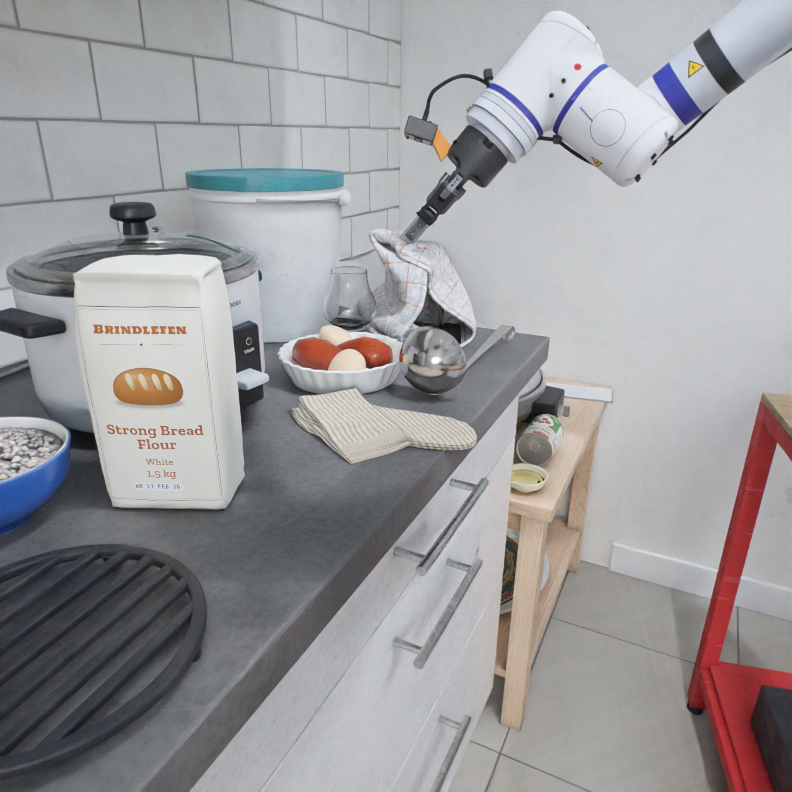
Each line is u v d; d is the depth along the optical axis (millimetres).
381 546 527
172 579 451
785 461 1584
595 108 794
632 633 1658
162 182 1028
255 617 416
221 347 496
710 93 854
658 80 876
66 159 870
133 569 433
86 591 438
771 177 1396
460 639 989
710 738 1372
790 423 1038
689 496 1722
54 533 501
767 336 1506
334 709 599
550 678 1518
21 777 313
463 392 781
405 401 753
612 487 1812
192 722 342
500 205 1678
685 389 1630
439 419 689
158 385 484
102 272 456
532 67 809
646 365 1653
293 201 872
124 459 511
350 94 1474
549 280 1689
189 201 1084
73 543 489
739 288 1497
